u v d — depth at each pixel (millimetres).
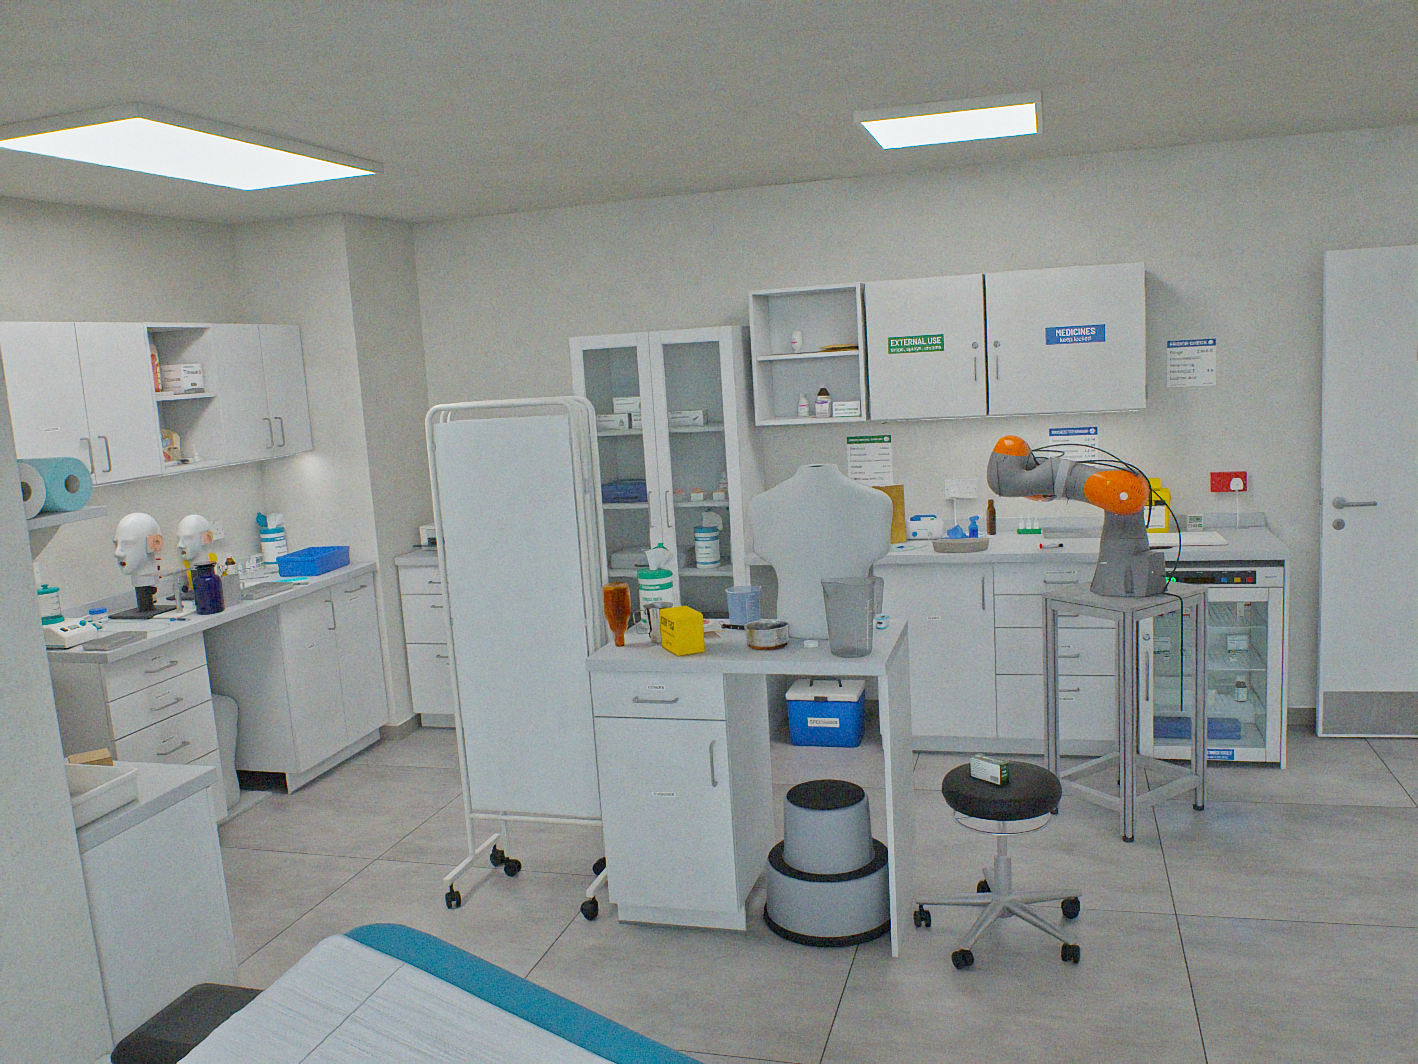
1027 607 4723
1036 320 4768
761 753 3760
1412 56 3355
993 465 4156
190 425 4914
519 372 5792
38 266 4341
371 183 4528
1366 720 4799
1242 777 4494
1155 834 4038
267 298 5425
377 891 3978
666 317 5536
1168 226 4862
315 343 5393
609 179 4831
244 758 5013
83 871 2373
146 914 2539
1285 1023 2878
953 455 5271
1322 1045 2775
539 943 3550
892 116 3716
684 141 4093
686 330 5051
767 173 4938
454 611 3847
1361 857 3746
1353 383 4602
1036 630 4728
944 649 4847
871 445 5364
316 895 3972
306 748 4981
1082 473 4046
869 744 5166
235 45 2566
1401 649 4721
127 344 4363
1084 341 4730
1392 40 3150
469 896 3901
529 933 3618
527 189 4954
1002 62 3198
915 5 2611
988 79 3398
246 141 3419
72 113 3049
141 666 4076
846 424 5382
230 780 4798
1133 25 2877
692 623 3384
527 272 5693
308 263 5334
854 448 5388
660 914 3604
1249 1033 2849
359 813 4711
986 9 2673
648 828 3492
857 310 4964
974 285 4813
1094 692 4704
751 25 2695
